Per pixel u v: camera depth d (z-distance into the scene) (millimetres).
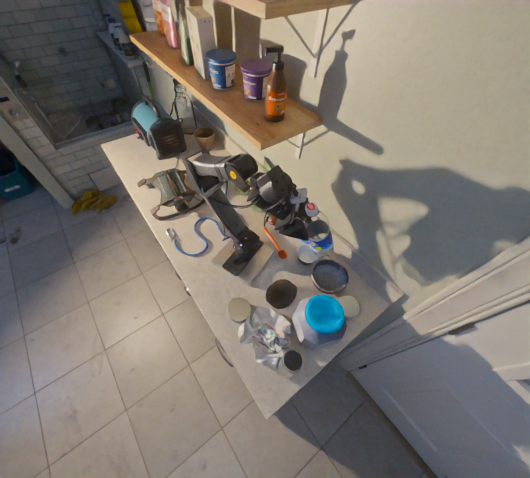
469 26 426
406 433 1339
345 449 1358
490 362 708
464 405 883
